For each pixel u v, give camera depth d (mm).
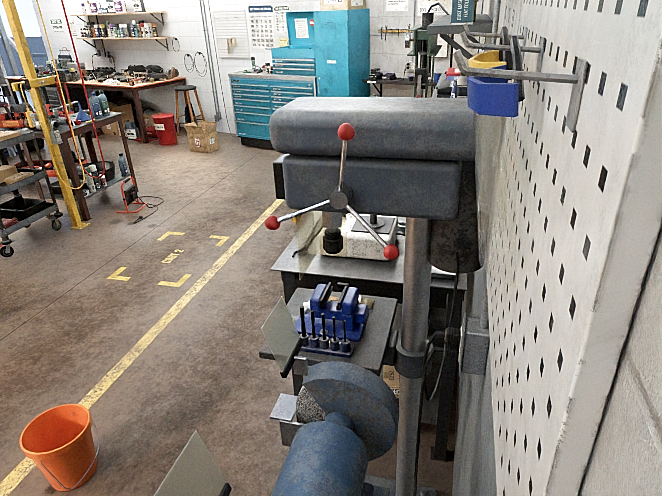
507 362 505
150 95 8198
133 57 8034
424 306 1272
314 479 776
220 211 4675
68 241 4190
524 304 428
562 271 295
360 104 1080
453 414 2283
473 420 1159
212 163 6134
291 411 1017
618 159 210
